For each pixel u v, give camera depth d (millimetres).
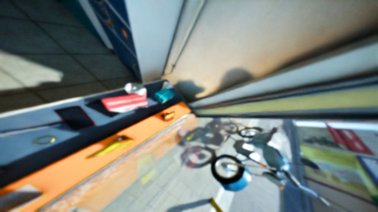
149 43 461
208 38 384
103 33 731
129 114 484
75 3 540
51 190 248
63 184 261
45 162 305
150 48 498
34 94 607
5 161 267
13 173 270
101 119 414
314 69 185
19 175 274
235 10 274
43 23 711
